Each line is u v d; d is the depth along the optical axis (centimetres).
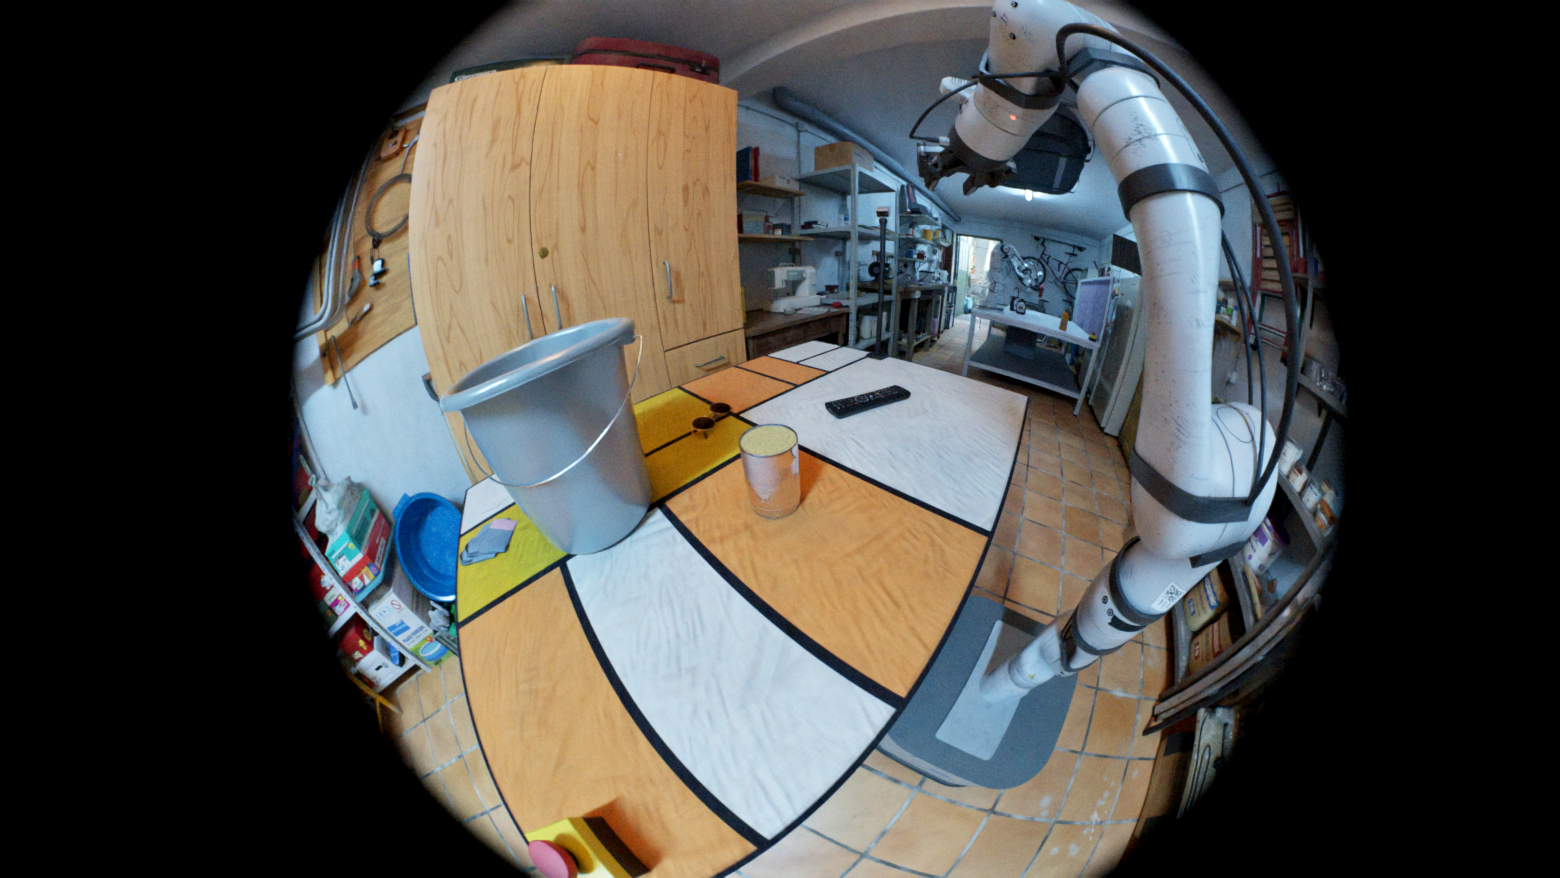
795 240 178.6
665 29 37.0
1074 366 373.4
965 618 63.1
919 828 26.9
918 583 31.0
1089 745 31.1
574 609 24.6
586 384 25.1
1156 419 9.6
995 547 114.7
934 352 372.1
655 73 42.3
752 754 15.1
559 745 10.2
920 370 92.0
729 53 70.1
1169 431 8.4
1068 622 27.1
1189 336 6.2
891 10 32.9
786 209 184.3
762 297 199.7
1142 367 148.3
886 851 21.3
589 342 23.0
